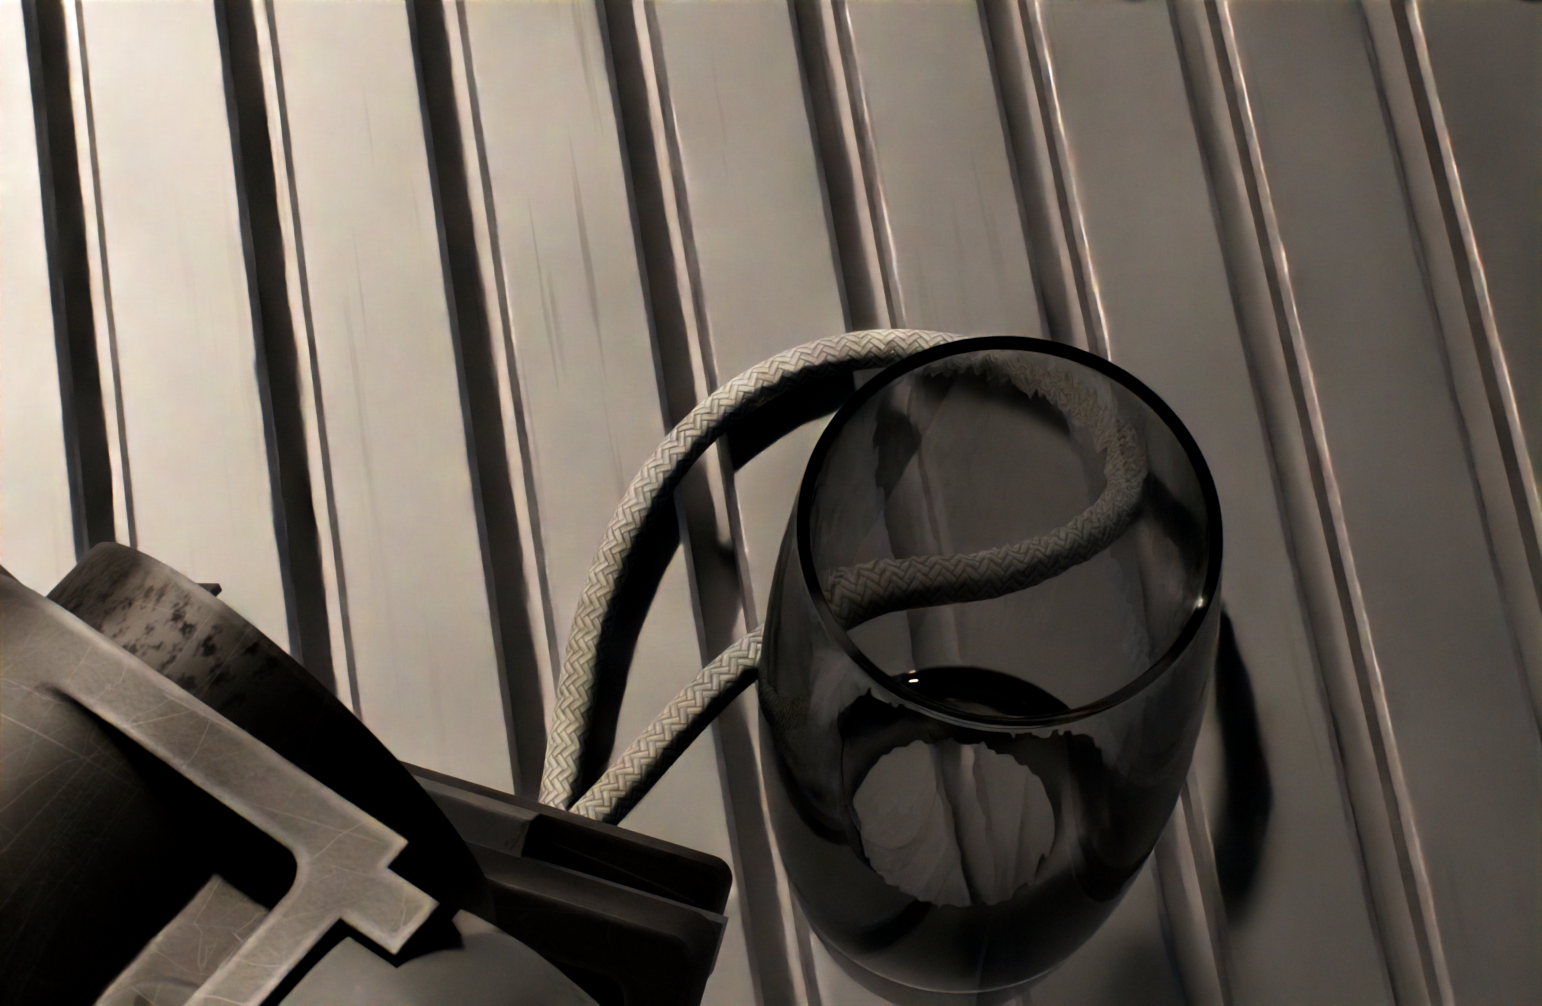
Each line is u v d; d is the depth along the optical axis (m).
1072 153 0.756
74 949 0.312
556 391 0.734
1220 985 0.703
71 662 0.321
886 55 0.763
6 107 0.755
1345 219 0.752
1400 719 0.713
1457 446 0.734
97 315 0.752
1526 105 0.762
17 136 0.752
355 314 0.740
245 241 0.746
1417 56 0.767
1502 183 0.755
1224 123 0.773
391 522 0.724
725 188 0.751
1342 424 0.735
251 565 0.720
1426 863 0.703
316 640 0.727
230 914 0.313
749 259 0.746
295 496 0.738
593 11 0.765
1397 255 0.749
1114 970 0.694
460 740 0.708
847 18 0.766
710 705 0.646
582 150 0.754
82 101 0.769
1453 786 0.708
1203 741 0.711
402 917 0.298
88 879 0.313
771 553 0.723
